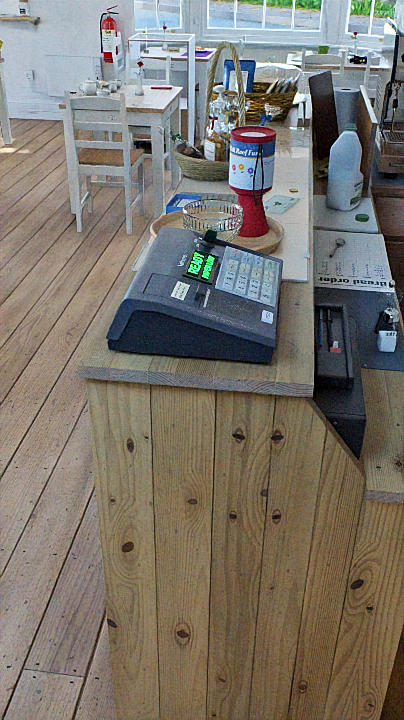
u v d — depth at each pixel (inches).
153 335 41.54
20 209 196.35
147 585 52.12
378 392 53.09
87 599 80.47
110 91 179.22
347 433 44.11
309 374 41.08
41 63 284.06
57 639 75.80
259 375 40.90
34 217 190.89
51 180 220.51
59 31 276.81
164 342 41.69
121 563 51.25
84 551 86.78
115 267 162.48
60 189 212.74
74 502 94.33
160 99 184.99
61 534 89.21
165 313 40.48
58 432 107.67
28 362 125.49
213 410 42.98
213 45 288.26
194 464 45.42
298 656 54.05
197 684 57.62
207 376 40.80
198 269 44.99
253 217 57.97
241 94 69.50
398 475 44.79
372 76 234.48
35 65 284.78
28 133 273.53
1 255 167.57
